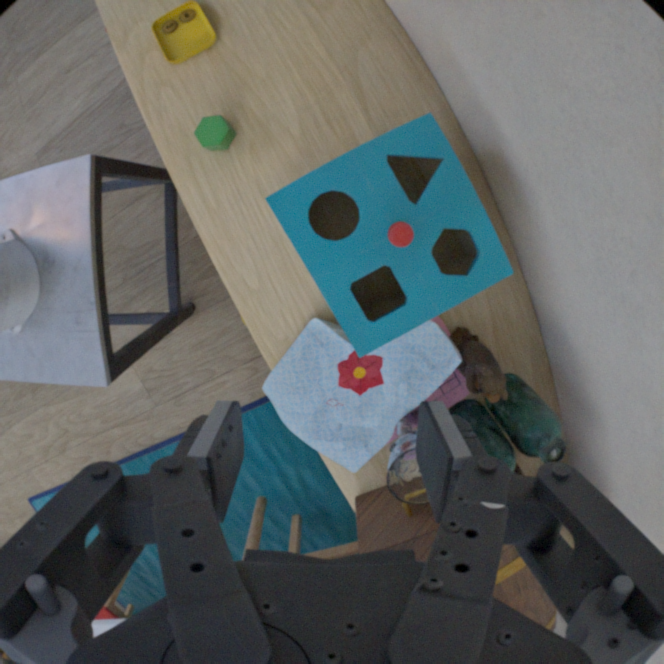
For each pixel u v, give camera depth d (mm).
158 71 423
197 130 416
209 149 445
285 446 1252
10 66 850
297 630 52
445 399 552
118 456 1281
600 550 61
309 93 440
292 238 369
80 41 859
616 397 360
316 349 529
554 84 227
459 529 66
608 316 323
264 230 491
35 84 892
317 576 64
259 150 461
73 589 63
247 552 71
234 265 503
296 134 456
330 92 439
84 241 559
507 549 395
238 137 456
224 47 417
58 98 920
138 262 1091
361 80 434
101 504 78
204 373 1188
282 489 1301
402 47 418
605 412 400
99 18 837
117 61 900
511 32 229
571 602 66
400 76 431
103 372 623
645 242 221
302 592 60
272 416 1222
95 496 78
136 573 1464
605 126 201
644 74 133
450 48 343
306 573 65
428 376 497
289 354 531
